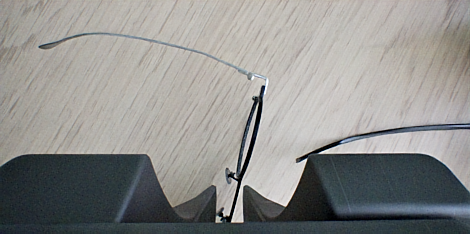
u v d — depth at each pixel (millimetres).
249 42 178
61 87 179
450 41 175
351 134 172
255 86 176
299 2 180
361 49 176
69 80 179
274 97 175
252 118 174
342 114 173
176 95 177
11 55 182
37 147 176
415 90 173
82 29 182
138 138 175
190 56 179
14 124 178
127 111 177
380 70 175
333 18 178
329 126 173
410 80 174
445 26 176
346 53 176
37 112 178
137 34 181
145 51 180
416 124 171
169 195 172
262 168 172
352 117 173
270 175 171
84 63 180
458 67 173
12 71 181
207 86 177
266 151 172
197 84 177
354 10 178
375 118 172
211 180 172
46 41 182
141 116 176
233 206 140
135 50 180
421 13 177
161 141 175
